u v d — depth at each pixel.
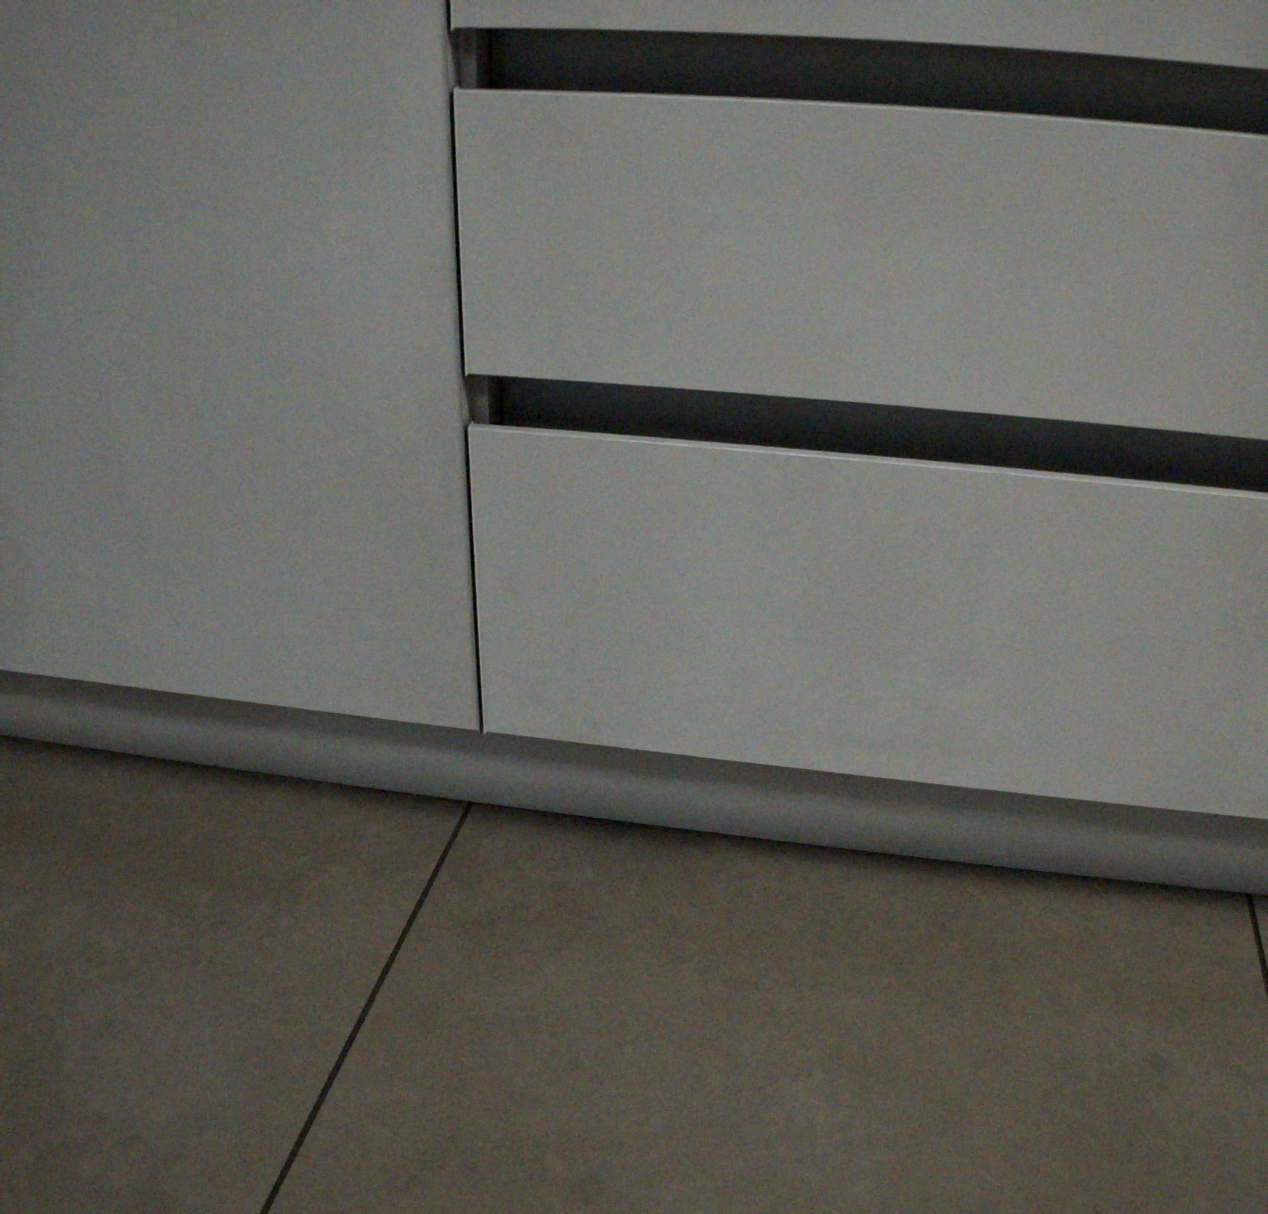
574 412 1.007
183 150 0.921
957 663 0.981
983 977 0.999
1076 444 0.943
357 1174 0.850
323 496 1.022
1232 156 0.792
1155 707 0.965
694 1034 0.955
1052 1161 0.855
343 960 1.016
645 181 0.872
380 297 0.943
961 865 1.108
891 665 0.992
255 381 0.990
